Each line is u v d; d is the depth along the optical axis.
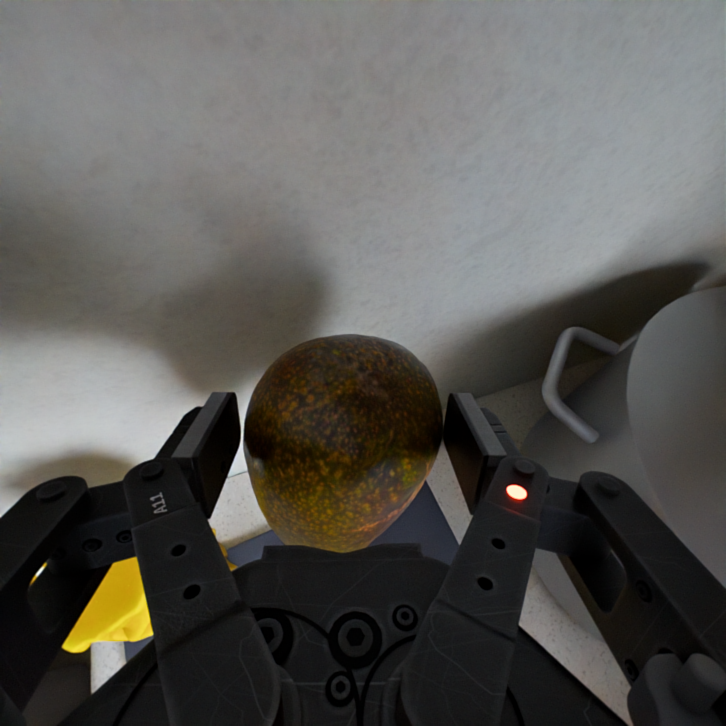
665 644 0.066
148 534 0.068
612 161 0.166
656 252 0.257
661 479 0.179
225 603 0.057
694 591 0.067
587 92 0.132
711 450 0.181
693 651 0.060
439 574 0.069
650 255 0.258
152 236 0.123
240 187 0.119
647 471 0.182
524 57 0.114
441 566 0.071
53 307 0.133
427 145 0.128
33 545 0.070
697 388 0.198
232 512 0.333
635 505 0.085
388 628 0.060
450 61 0.108
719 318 0.225
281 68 0.096
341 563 0.071
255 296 0.163
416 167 0.135
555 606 0.311
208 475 0.104
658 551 0.074
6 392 0.160
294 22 0.089
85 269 0.125
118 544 0.087
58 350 0.150
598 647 0.299
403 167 0.133
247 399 0.237
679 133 0.165
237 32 0.087
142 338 0.161
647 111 0.148
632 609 0.073
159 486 0.085
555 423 0.298
